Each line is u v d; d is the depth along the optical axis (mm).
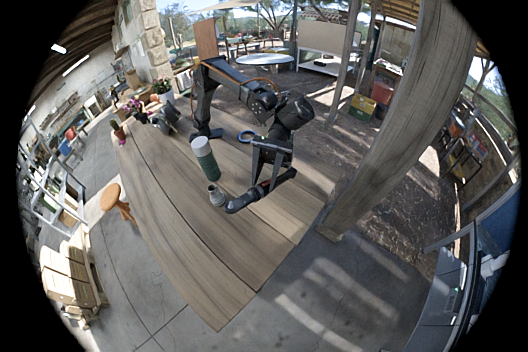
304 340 713
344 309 836
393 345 504
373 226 1239
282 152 349
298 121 347
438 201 1310
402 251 1048
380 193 619
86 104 2904
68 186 1093
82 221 1065
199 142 468
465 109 1505
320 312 847
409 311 672
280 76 3523
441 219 1156
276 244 458
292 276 1040
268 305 906
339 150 1842
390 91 2120
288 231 482
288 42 3599
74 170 1816
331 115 2129
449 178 1524
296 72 3789
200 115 615
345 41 1260
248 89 368
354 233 1217
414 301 717
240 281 388
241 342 711
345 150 1844
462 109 1646
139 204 534
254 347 688
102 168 1781
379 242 1140
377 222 1258
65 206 805
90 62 2294
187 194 569
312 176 612
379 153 514
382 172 551
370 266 1021
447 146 2005
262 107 369
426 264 903
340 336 695
